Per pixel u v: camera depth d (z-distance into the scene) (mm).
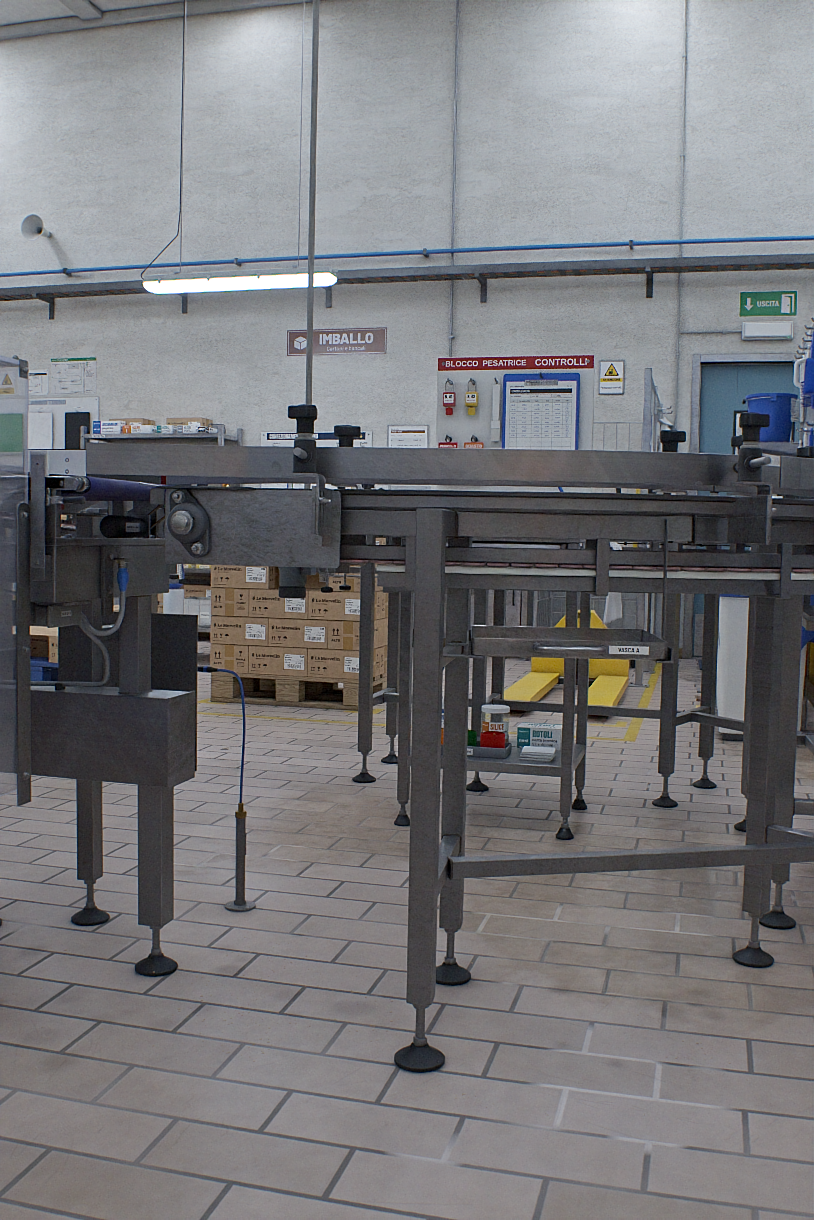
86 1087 1627
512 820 3283
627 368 8026
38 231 9036
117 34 8874
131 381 9015
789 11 7594
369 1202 1357
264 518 1824
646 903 2538
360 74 8390
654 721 5169
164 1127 1522
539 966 2148
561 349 8136
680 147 7838
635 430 8038
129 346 9002
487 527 1813
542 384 3358
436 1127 1541
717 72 7742
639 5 7846
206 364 8842
